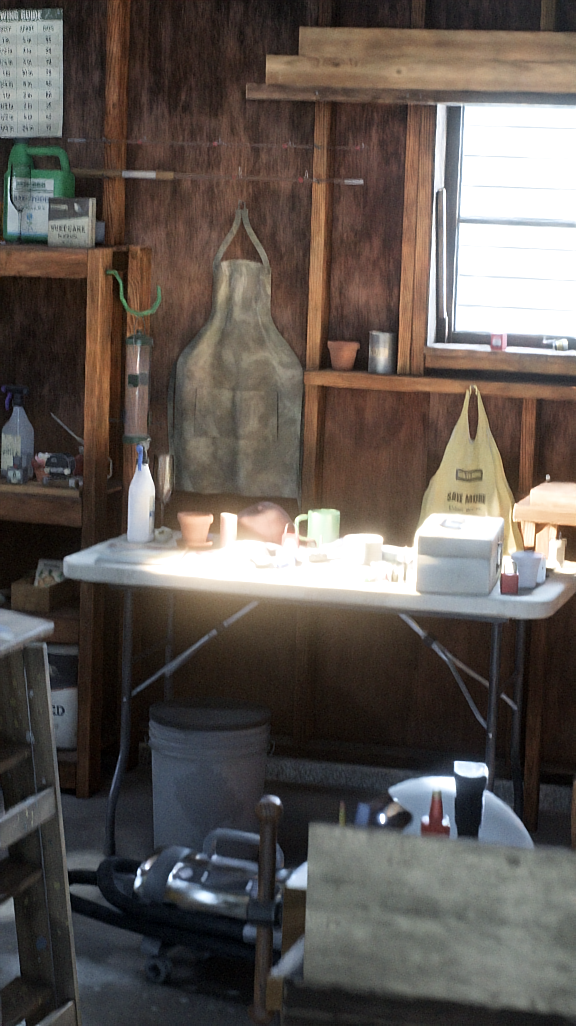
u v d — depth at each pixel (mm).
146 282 6564
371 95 6316
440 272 6502
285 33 6543
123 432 6827
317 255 6508
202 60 6619
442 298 6525
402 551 6056
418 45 6264
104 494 6367
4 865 4218
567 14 6322
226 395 6684
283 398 6636
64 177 6460
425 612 5643
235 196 6643
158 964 4985
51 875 4246
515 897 2434
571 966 2426
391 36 6280
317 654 6750
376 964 2485
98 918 5019
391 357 6496
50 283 6831
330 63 6336
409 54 6274
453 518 5749
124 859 5153
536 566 5639
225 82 6609
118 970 5070
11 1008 4153
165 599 6857
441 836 2462
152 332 6764
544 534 6138
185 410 6701
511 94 6212
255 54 6574
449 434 6560
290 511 6718
